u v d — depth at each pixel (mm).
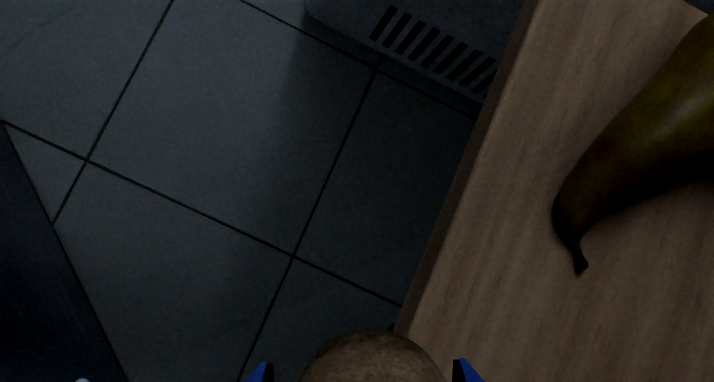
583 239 341
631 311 340
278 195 1089
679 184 356
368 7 996
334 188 1110
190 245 1051
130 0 1090
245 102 1102
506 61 364
